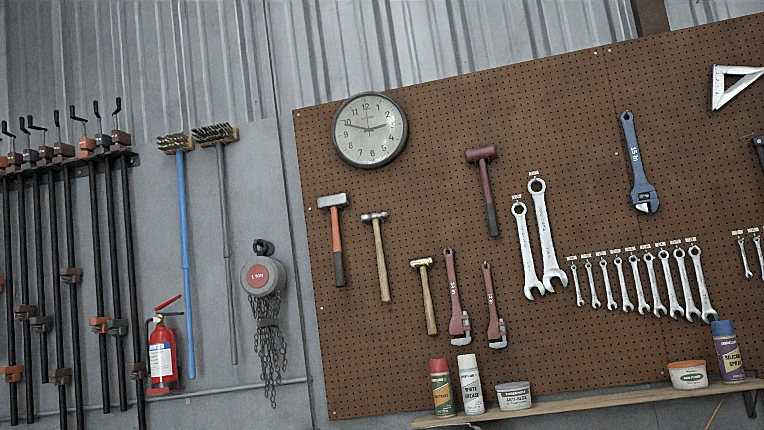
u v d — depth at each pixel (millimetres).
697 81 2400
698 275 2286
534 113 2502
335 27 2861
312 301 2593
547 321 2381
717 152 2351
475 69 2706
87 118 3041
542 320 2385
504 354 2394
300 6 2906
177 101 2958
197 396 2630
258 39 2922
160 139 2751
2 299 2873
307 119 2684
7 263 2834
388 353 2478
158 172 2813
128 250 2727
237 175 2738
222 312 2662
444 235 2502
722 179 2334
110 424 2687
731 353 2134
